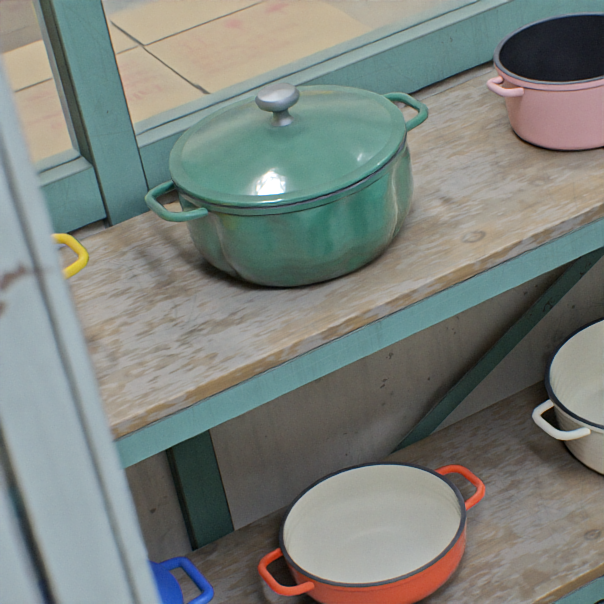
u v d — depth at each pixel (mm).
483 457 2030
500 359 2098
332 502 1949
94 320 1607
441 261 1599
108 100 1710
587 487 1957
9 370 287
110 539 311
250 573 1924
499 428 2070
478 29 1902
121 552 315
